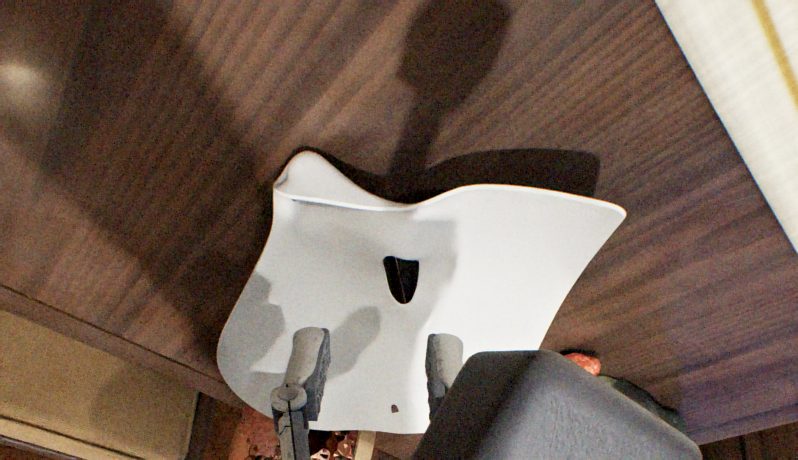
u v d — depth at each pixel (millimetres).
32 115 215
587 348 324
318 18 176
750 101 189
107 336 351
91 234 270
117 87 202
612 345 319
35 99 209
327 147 217
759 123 195
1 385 400
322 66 189
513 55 182
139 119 213
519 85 190
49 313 333
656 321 297
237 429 347
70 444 428
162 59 192
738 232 240
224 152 223
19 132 223
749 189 220
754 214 231
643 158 211
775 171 211
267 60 189
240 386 284
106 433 439
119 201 250
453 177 225
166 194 244
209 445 955
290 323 280
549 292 254
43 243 279
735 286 269
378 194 236
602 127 201
